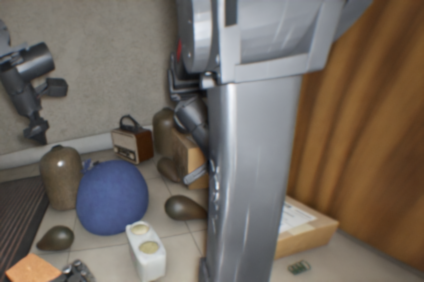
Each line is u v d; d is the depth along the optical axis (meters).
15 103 0.420
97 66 0.969
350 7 0.099
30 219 0.653
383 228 0.327
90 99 1.040
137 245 0.382
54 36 0.903
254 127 0.126
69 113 1.070
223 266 0.167
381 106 0.305
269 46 0.111
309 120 0.405
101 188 0.489
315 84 0.382
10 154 1.153
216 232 0.170
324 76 0.366
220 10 0.105
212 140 0.163
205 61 0.126
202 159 0.590
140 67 0.972
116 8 0.854
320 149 0.393
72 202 0.653
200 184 0.627
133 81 1.003
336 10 0.096
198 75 0.302
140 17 0.871
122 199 0.490
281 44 0.110
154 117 0.888
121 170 0.518
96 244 0.508
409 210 0.300
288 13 0.100
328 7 0.096
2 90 1.006
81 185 0.523
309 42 0.102
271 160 0.130
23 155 1.157
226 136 0.134
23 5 0.841
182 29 0.146
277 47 0.111
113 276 0.413
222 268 0.168
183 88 0.353
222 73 0.115
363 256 0.337
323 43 0.100
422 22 0.272
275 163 0.130
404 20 0.283
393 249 0.323
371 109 0.315
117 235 0.523
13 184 0.945
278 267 0.345
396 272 0.312
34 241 0.557
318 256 0.348
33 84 1.000
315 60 0.103
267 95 0.117
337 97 0.351
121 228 0.512
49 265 0.341
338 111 0.353
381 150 0.312
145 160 0.874
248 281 0.167
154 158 0.914
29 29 0.885
